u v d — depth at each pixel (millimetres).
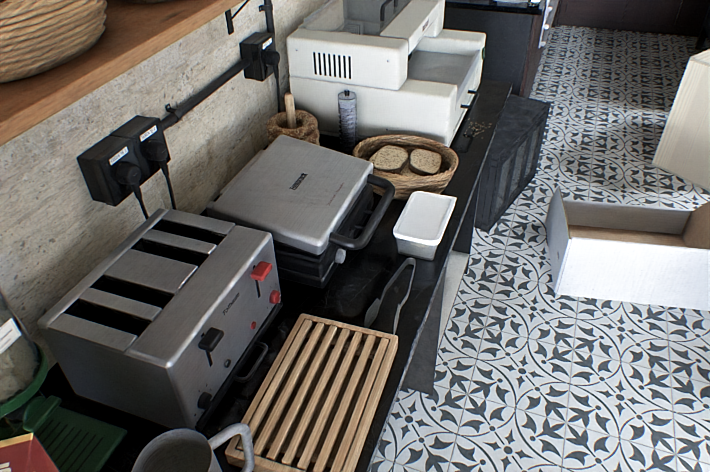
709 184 2867
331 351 1020
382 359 980
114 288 932
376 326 1071
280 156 1248
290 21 1607
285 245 1130
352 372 983
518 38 2780
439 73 1630
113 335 814
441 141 1488
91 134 997
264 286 1004
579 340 2155
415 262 1183
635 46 4406
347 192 1179
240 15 1362
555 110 3618
